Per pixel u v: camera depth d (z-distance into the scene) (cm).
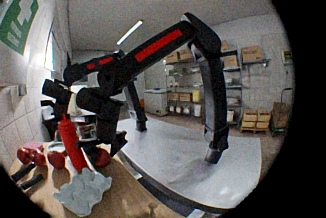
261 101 88.9
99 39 276.7
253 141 14.1
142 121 51.1
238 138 22.4
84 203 6.8
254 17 65.9
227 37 159.3
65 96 27.7
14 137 12.1
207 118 22.3
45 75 68.4
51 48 79.7
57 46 104.5
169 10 160.2
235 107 156.1
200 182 12.8
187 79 286.7
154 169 23.2
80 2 111.0
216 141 17.7
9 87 16.2
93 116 26.9
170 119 273.0
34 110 40.3
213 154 18.6
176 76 323.4
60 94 26.3
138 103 51.1
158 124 60.6
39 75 54.1
